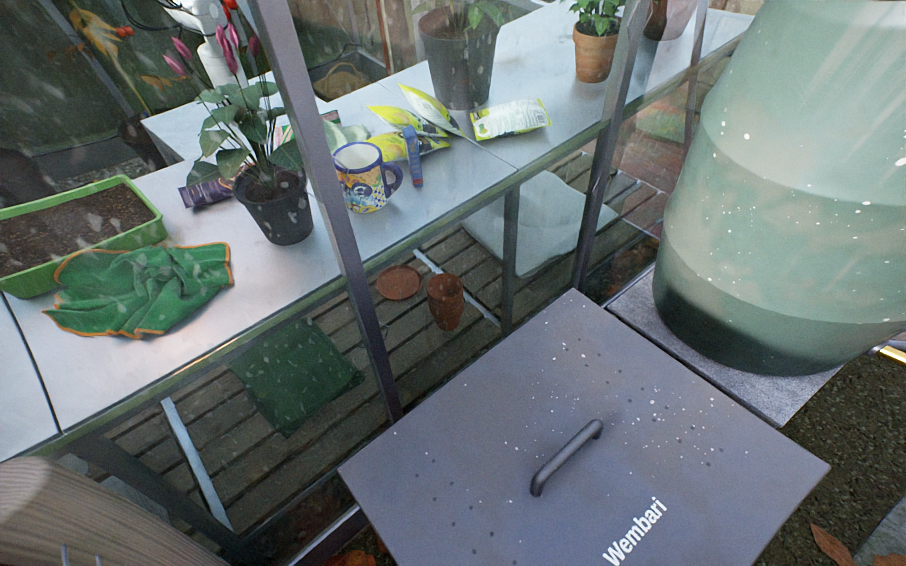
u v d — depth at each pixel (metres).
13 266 0.829
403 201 0.952
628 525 0.632
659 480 0.666
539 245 1.515
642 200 1.734
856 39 0.713
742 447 0.690
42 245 0.858
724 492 0.654
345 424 1.242
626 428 0.714
